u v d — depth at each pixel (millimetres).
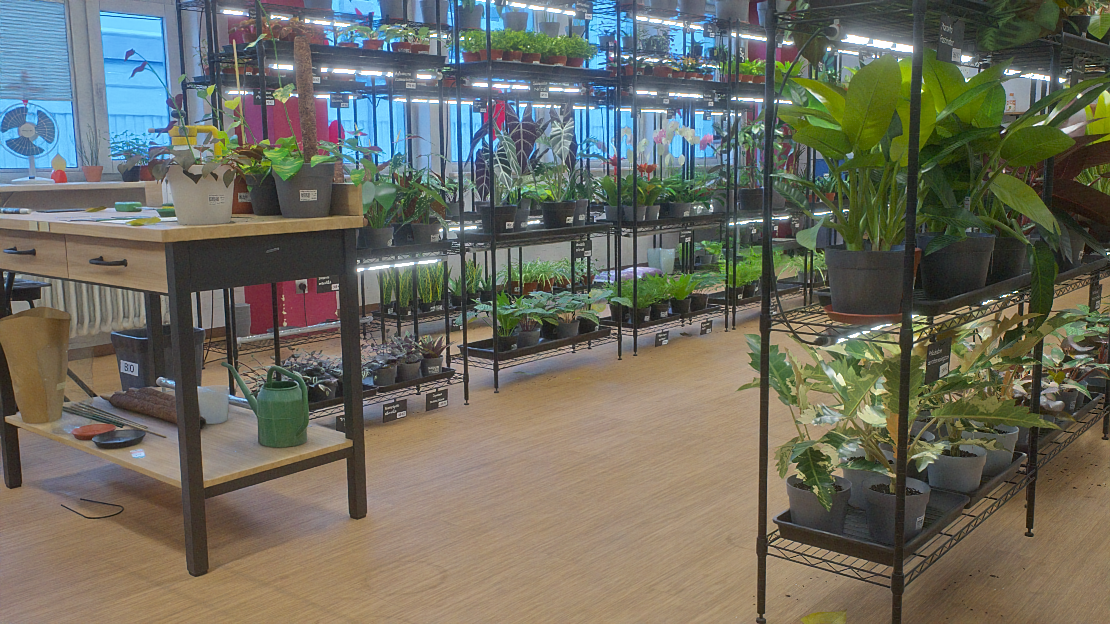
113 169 5562
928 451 2176
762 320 2154
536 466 3413
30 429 3111
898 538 2018
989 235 2378
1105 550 2647
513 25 6311
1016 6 2175
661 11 5288
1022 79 8987
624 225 5281
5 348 3085
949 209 2087
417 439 3761
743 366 4972
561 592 2427
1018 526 2819
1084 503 2997
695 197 5777
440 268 5997
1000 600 2359
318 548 2724
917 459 2240
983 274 2328
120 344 3763
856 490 2400
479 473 3346
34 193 5144
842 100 2018
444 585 2476
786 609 2322
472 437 3777
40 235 2894
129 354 3745
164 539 2808
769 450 3562
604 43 7143
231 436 2953
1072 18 3067
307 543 2760
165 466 2673
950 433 2402
